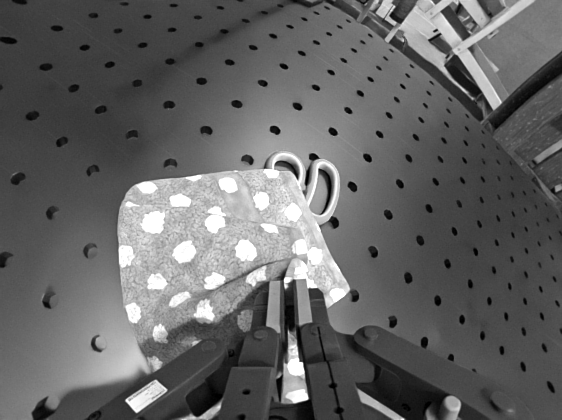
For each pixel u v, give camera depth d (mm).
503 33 2086
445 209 350
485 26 1552
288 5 441
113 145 237
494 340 295
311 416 66
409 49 2462
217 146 273
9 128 205
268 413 66
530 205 472
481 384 63
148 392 73
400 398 79
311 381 72
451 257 320
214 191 227
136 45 294
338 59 406
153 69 286
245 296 158
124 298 176
